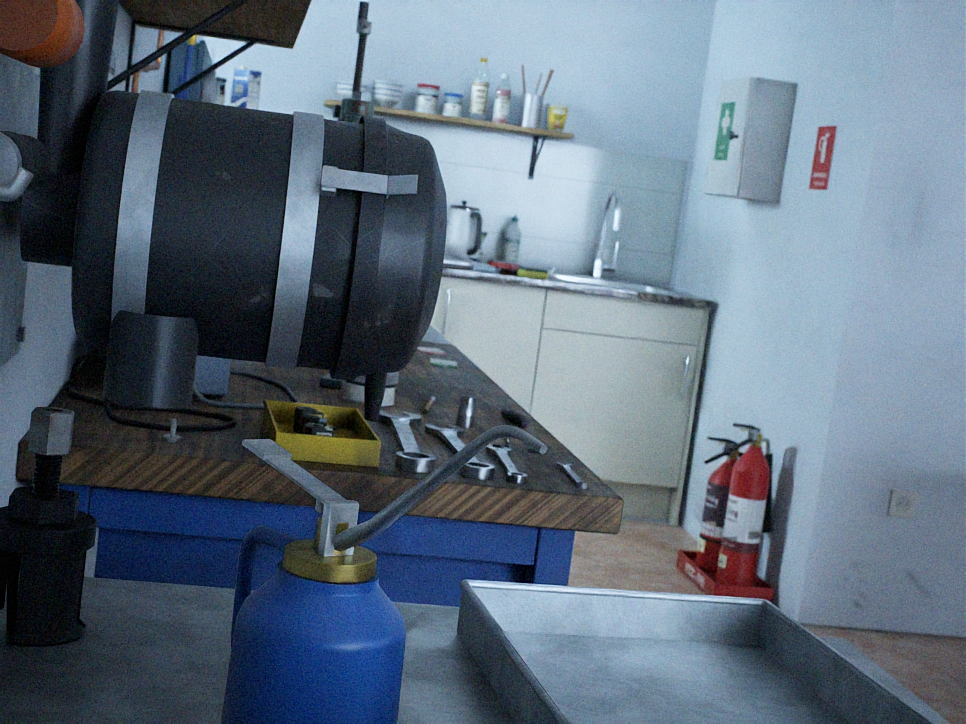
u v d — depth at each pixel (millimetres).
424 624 935
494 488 1504
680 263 5875
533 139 5743
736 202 5287
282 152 1105
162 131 1088
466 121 5457
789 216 4758
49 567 801
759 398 4843
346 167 1110
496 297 5240
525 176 5759
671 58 5793
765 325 4863
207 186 1079
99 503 1475
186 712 736
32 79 1218
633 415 5382
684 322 5364
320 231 1091
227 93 5540
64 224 1118
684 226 5877
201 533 1496
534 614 937
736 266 5211
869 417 4287
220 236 1079
